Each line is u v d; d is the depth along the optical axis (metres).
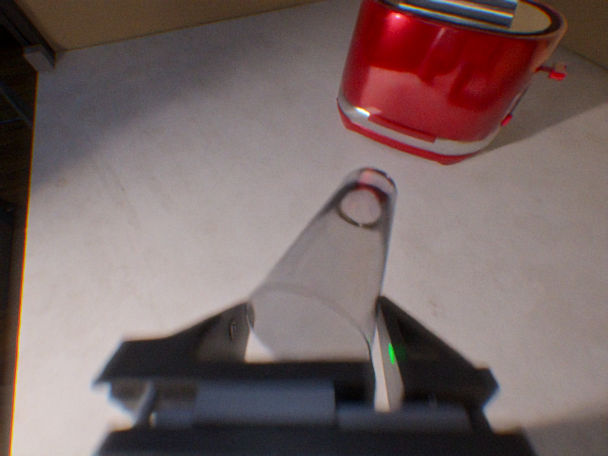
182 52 0.613
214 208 0.390
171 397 0.078
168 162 0.437
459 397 0.088
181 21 0.661
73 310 0.314
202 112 0.503
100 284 0.331
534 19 0.299
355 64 0.379
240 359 0.075
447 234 0.371
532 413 0.266
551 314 0.316
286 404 0.066
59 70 0.572
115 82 0.551
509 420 0.263
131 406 0.084
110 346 0.295
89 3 0.567
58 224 0.375
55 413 0.263
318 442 0.057
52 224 0.375
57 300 0.320
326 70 0.579
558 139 0.471
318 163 0.438
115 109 0.506
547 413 0.266
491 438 0.054
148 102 0.517
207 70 0.576
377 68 0.356
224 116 0.497
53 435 0.255
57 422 0.260
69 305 0.317
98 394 0.272
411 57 0.325
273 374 0.070
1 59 2.183
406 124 0.388
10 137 1.711
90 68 0.577
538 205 0.397
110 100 0.520
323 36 0.655
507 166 0.437
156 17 0.634
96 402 0.268
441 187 0.413
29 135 1.722
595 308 0.320
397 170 0.431
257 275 0.338
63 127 0.479
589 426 0.261
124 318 0.310
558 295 0.327
